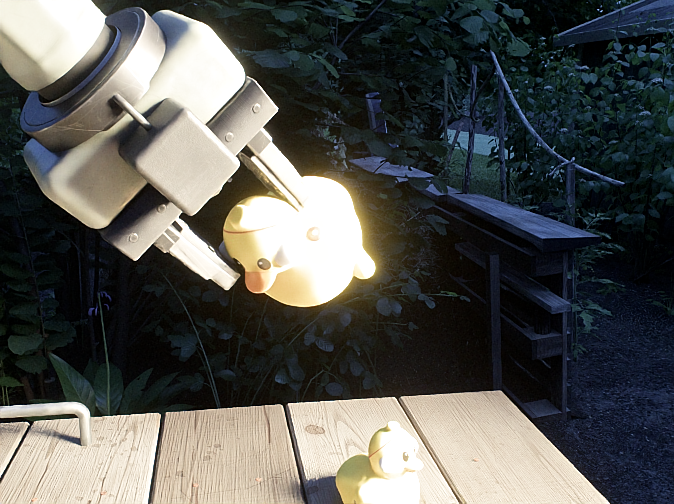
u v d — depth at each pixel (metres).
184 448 0.655
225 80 0.262
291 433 0.699
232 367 2.483
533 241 2.417
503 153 4.012
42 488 0.582
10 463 0.624
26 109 0.260
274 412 0.733
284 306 2.786
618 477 2.270
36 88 0.238
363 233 3.358
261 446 0.662
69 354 2.836
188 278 2.614
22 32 0.221
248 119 0.277
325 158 2.656
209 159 0.250
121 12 0.271
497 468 0.636
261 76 2.119
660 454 2.426
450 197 3.301
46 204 2.660
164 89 0.250
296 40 2.262
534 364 2.849
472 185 9.725
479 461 0.648
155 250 2.556
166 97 0.252
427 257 3.365
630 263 5.328
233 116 0.272
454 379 3.000
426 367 3.047
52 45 0.227
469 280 3.316
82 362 2.779
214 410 0.735
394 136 2.632
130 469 0.616
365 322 2.575
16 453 0.639
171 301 2.641
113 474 0.607
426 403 0.768
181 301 2.393
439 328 3.189
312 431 0.694
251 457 0.642
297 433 0.689
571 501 0.587
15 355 2.425
